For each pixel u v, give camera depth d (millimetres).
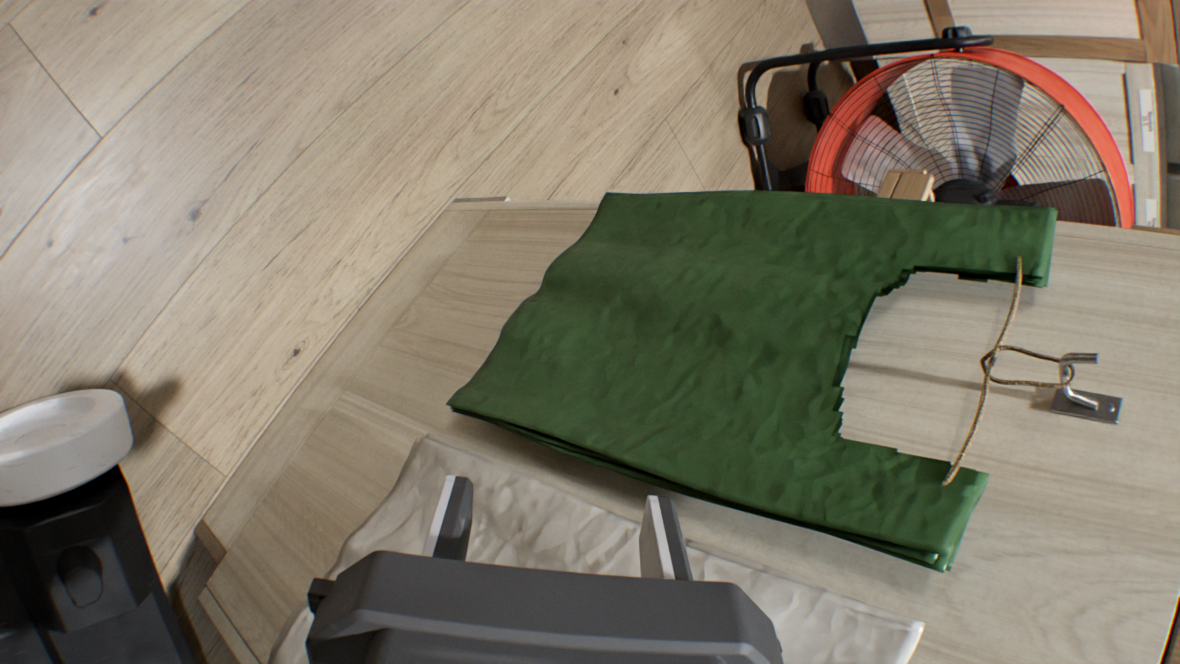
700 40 1280
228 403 787
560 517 459
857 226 498
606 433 493
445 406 663
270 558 649
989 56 1079
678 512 461
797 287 489
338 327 880
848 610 329
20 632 477
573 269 640
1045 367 385
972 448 381
